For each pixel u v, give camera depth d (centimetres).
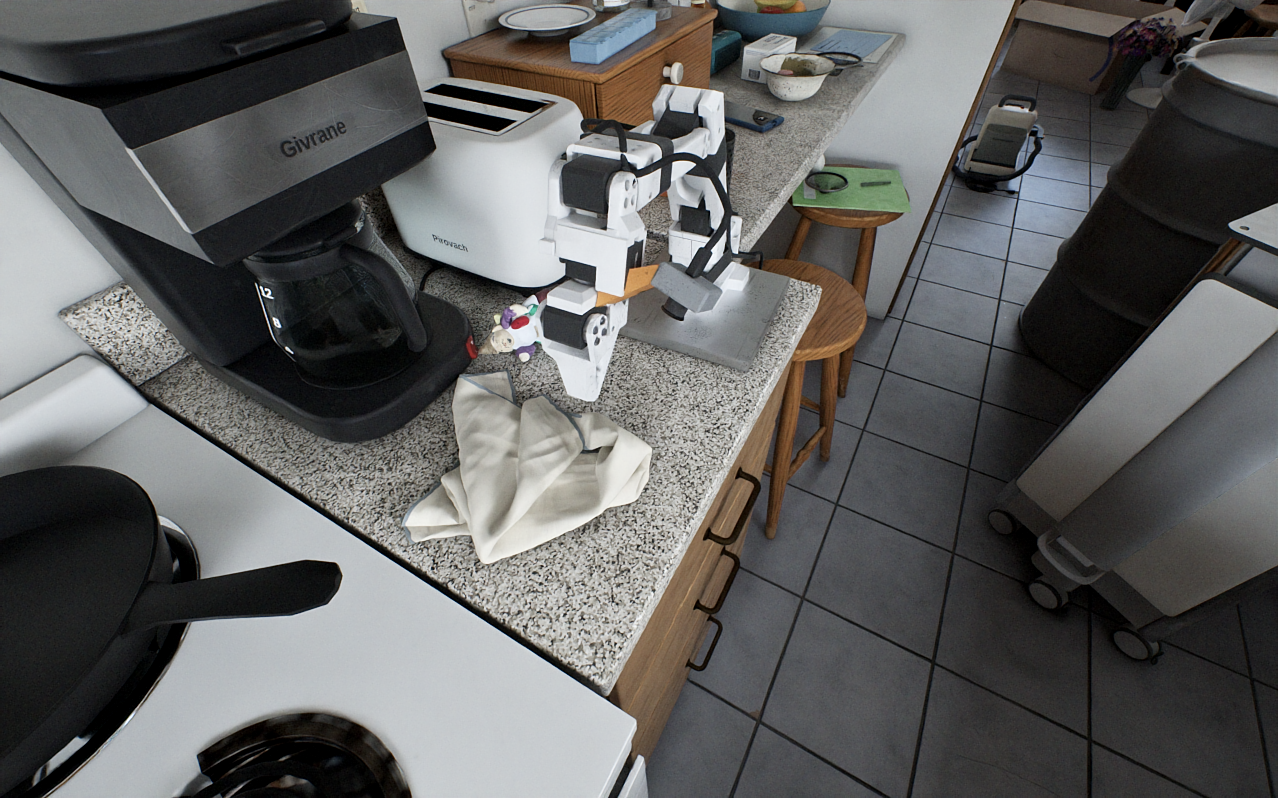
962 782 105.9
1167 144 138.9
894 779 106.5
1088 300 165.4
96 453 52.3
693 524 45.5
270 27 31.7
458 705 36.3
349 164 39.1
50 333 51.8
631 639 39.6
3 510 43.7
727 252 55.1
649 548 43.7
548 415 52.2
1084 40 343.0
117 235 42.7
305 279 43.8
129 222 36.9
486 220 60.1
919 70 146.3
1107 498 100.9
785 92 107.3
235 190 33.3
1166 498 91.6
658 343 60.0
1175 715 112.6
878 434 165.5
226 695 37.2
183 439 53.1
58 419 50.3
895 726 112.7
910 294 212.6
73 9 32.1
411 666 38.1
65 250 50.7
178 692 37.4
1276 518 80.4
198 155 31.0
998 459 157.8
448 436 52.4
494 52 75.2
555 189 32.1
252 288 52.8
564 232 32.7
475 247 64.1
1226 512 85.9
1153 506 94.0
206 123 30.8
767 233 202.6
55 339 52.3
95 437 53.4
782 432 120.2
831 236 190.6
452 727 35.4
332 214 44.6
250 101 32.3
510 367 58.8
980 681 118.0
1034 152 260.5
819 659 122.0
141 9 31.5
